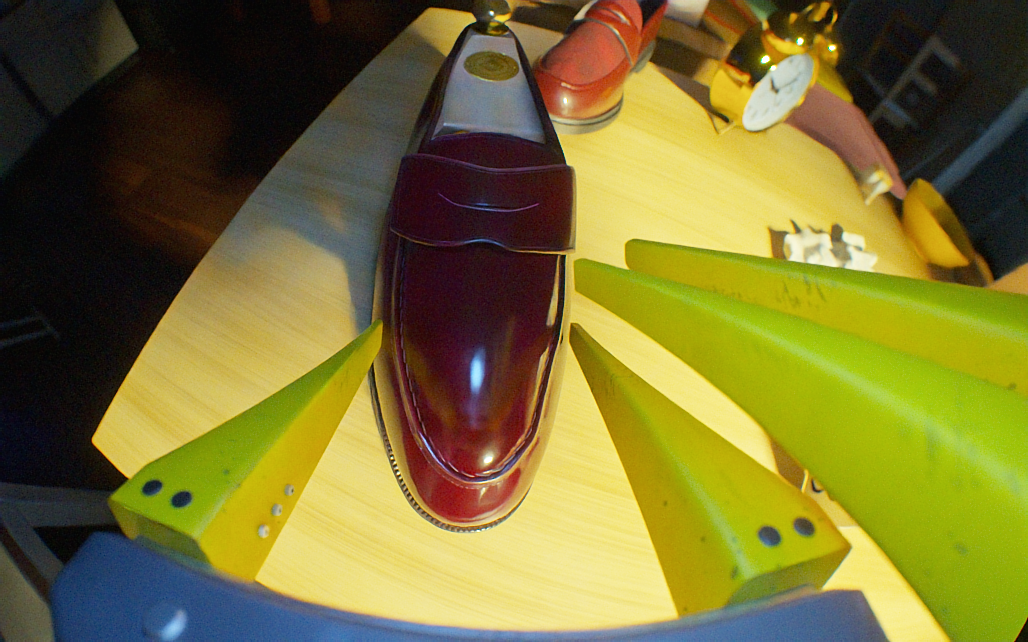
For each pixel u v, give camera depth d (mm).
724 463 54
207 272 230
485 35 201
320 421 97
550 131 174
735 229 230
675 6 333
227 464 64
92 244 1183
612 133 283
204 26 2152
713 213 238
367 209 248
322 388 101
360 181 262
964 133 572
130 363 942
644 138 280
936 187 796
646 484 68
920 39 729
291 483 78
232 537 54
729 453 56
